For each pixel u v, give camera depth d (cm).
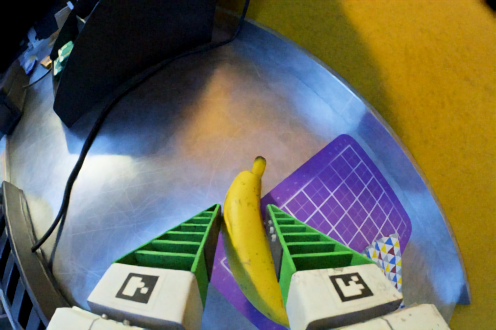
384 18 9.8
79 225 11.9
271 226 11.4
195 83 18.4
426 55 10.0
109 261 12.4
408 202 23.9
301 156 19.8
